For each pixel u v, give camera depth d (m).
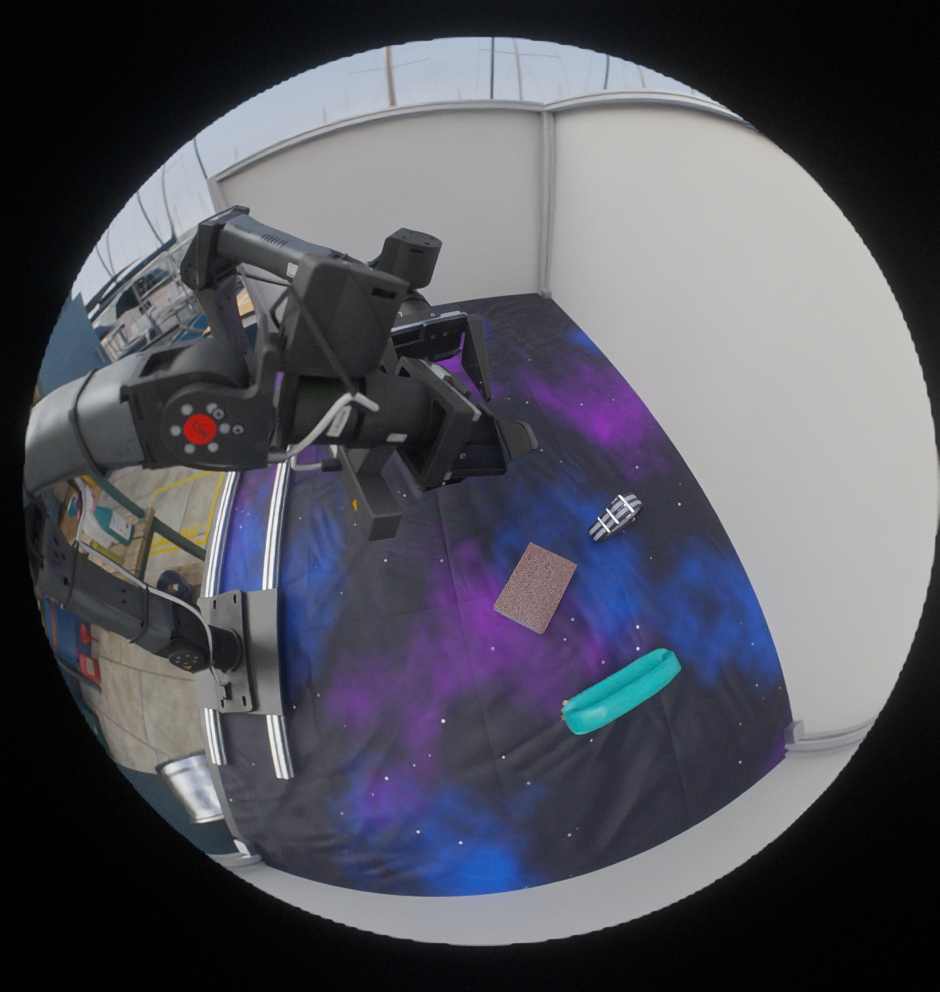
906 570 0.091
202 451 0.127
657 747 0.273
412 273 0.311
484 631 0.379
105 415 0.078
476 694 0.336
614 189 0.397
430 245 0.290
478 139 0.457
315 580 0.424
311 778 0.265
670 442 0.529
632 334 0.553
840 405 0.184
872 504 0.155
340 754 0.289
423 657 0.363
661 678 0.263
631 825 0.213
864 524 0.168
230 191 0.371
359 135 0.383
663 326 0.456
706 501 0.457
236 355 0.141
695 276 0.337
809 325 0.191
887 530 0.131
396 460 0.537
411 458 0.257
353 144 0.402
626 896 0.093
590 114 0.296
